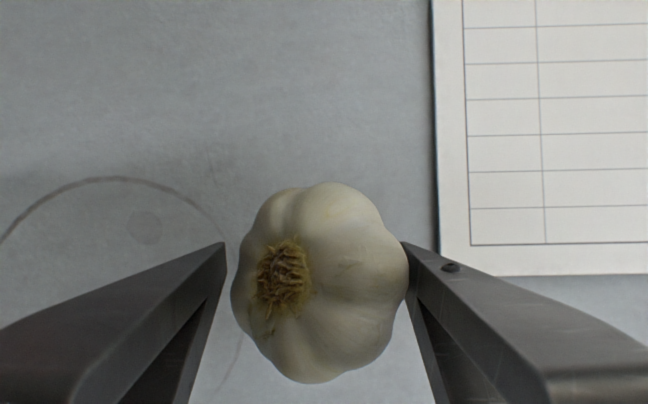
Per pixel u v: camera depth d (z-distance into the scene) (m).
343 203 0.129
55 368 0.072
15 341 0.080
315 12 0.204
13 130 0.200
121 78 0.202
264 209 0.139
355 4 0.205
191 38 0.203
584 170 0.195
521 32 0.198
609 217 0.194
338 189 0.132
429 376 0.123
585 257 0.192
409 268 0.135
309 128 0.201
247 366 0.194
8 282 0.196
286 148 0.200
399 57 0.203
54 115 0.201
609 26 0.199
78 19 0.204
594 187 0.194
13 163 0.200
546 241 0.193
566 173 0.195
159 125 0.201
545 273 0.192
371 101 0.202
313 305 0.122
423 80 0.202
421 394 0.194
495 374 0.086
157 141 0.200
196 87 0.202
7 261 0.197
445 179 0.194
